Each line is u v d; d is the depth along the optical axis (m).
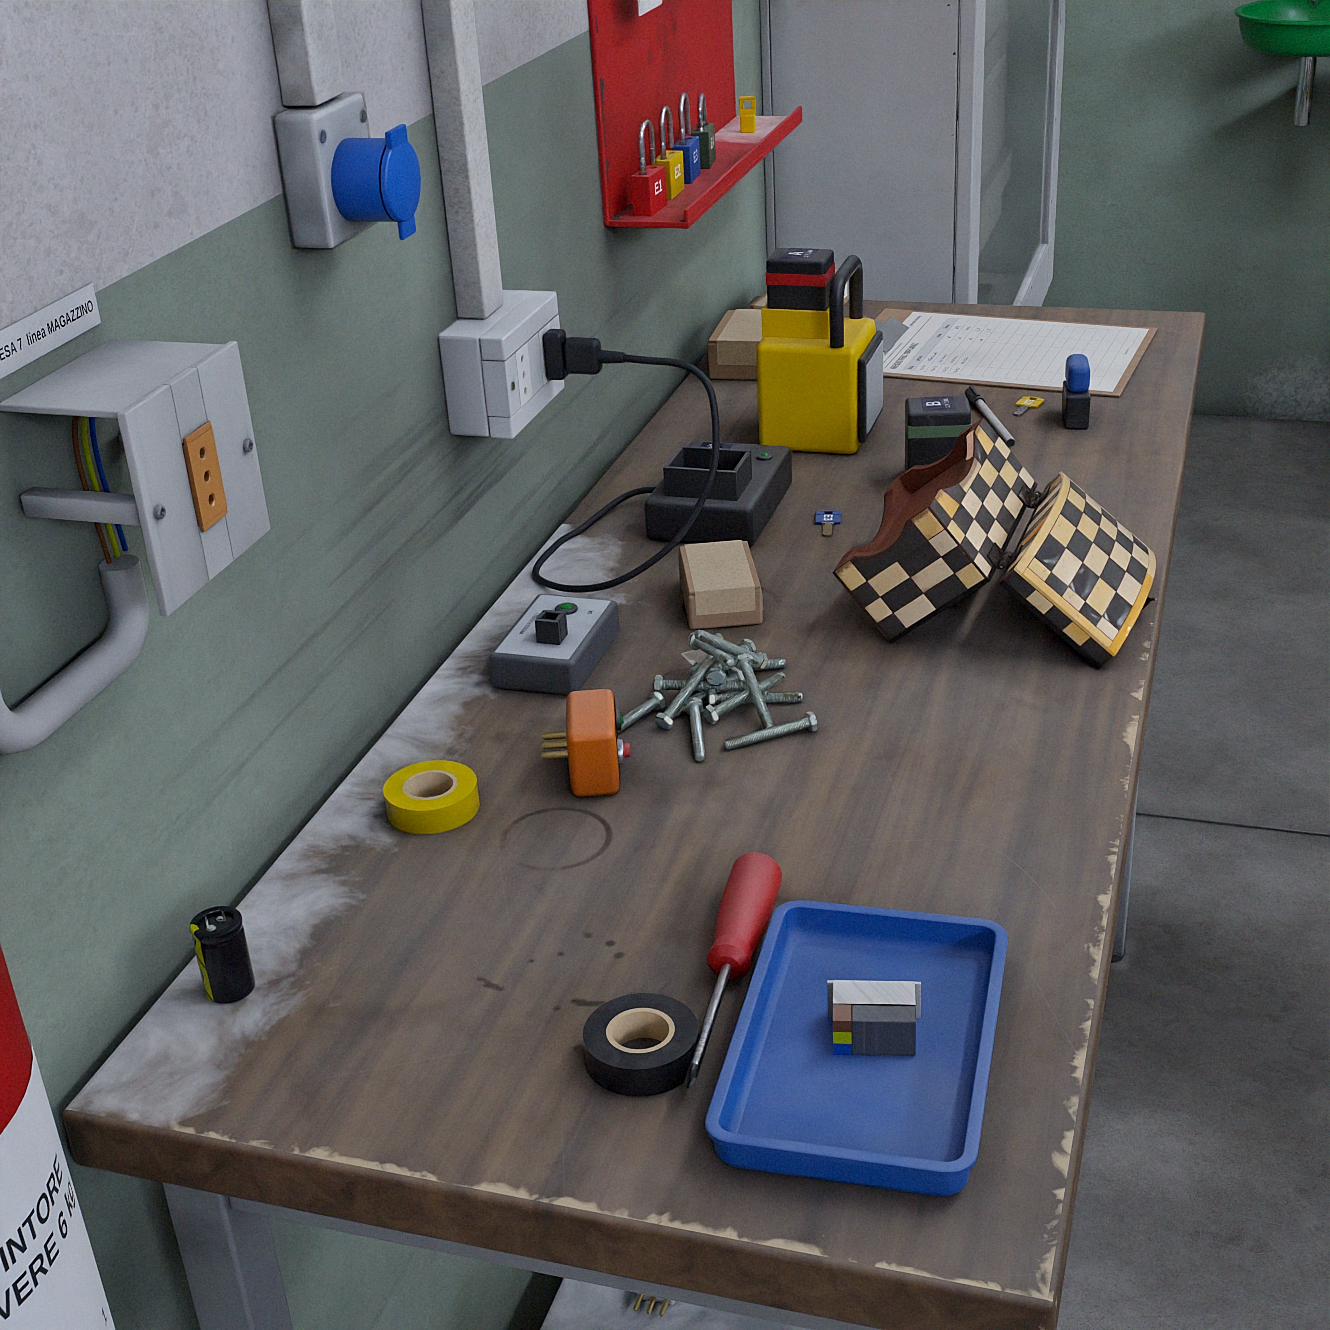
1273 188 3.922
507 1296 1.742
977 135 2.179
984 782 1.223
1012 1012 1.012
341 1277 1.377
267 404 1.144
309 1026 1.037
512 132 1.479
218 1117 0.974
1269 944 2.473
